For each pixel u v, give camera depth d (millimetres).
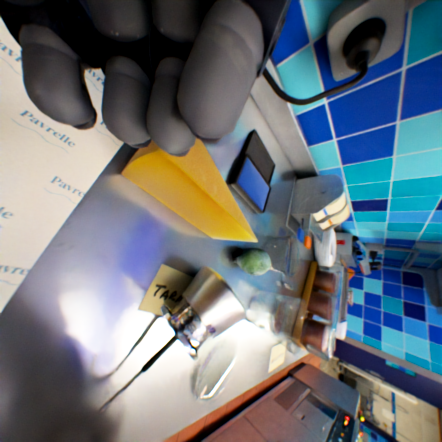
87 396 149
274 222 419
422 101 286
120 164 167
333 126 371
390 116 321
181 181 138
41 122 125
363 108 321
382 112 318
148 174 148
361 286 1344
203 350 249
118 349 167
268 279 398
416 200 517
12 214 111
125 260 171
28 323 124
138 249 181
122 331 170
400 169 427
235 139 302
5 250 112
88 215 149
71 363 141
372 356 3754
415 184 459
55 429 135
